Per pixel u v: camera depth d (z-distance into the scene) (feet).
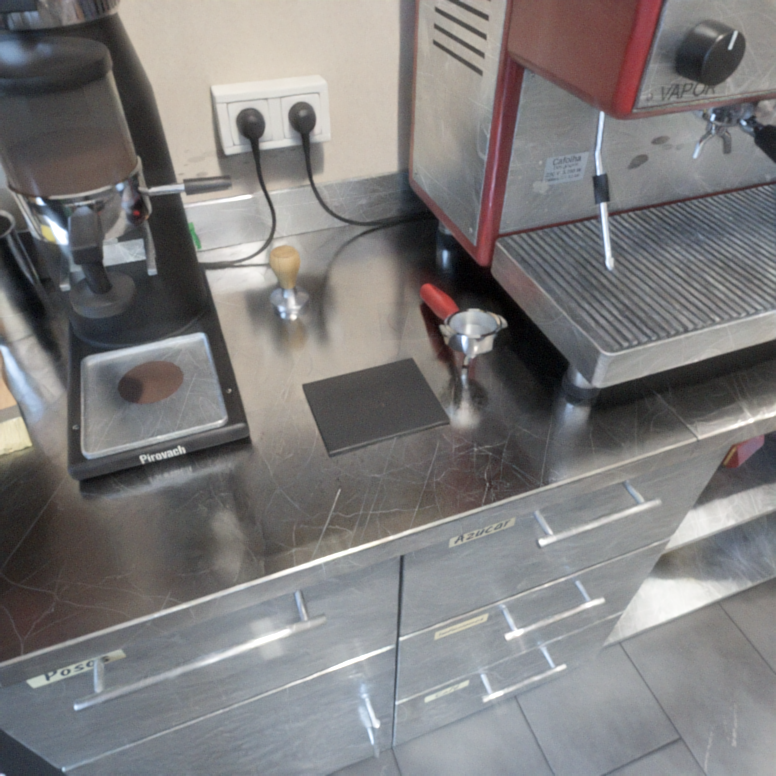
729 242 2.475
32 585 1.791
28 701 1.911
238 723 2.657
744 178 2.807
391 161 3.254
